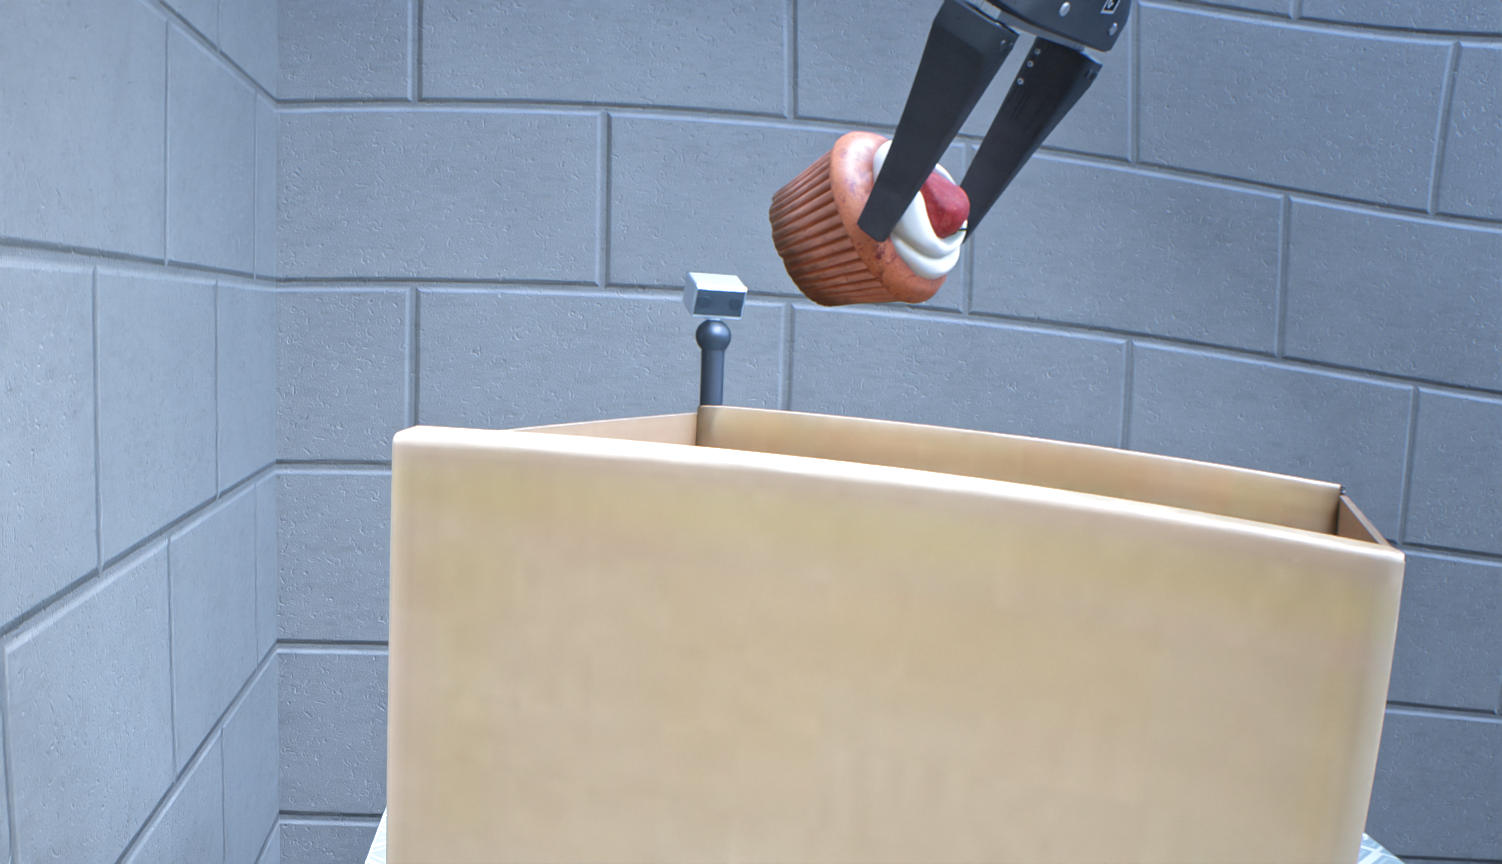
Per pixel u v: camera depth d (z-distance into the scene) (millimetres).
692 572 502
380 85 1521
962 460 722
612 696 530
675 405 1617
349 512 1686
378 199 1566
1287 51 1396
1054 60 526
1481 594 1582
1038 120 542
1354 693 397
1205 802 431
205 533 1304
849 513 468
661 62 1487
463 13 1486
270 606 1684
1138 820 445
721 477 487
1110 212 1490
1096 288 1522
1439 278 1461
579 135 1524
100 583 972
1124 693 437
